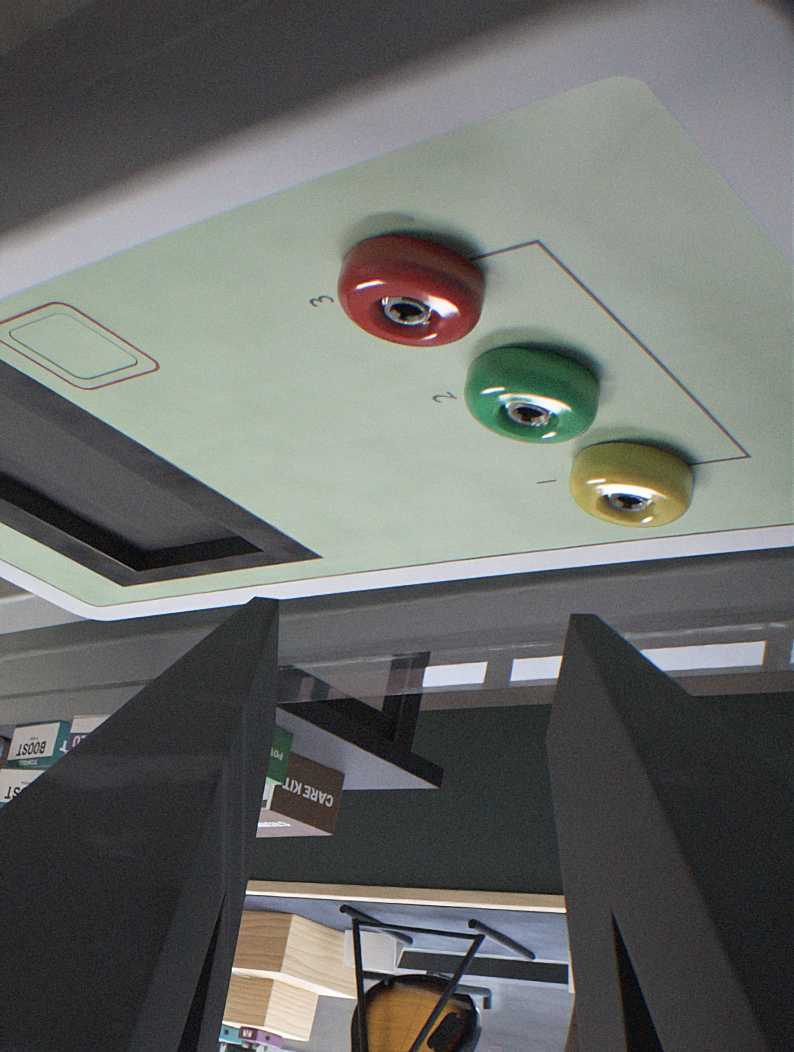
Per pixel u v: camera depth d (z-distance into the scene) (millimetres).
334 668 3394
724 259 94
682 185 87
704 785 75
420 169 93
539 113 84
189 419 137
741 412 112
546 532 142
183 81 102
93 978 63
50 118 114
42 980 63
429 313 105
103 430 144
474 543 149
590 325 106
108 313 121
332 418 130
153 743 78
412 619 267
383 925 3618
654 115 82
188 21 104
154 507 166
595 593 235
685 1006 70
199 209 103
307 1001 4199
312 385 125
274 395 129
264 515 155
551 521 140
